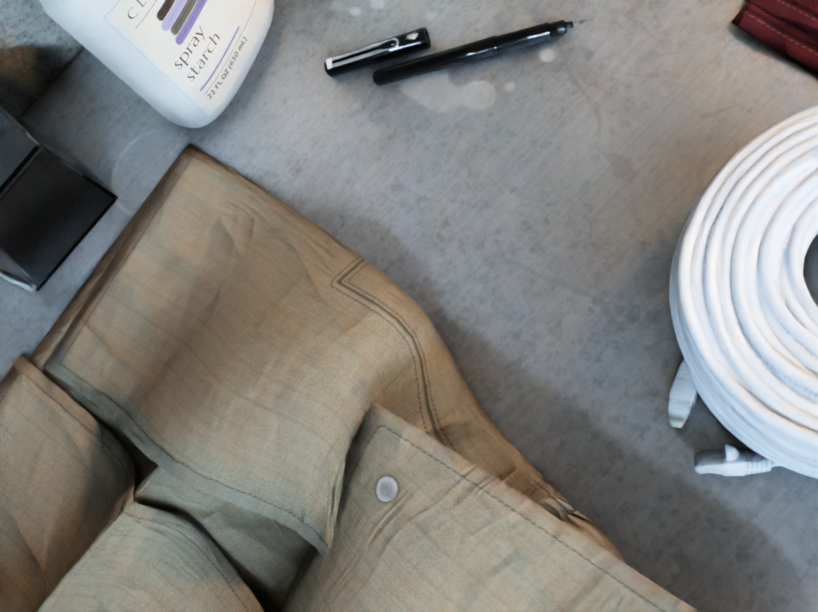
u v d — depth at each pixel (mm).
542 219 516
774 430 398
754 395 402
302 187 571
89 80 651
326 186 566
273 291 509
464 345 509
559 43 544
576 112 528
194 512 516
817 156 421
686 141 503
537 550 412
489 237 523
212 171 591
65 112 650
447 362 492
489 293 513
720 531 443
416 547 417
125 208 609
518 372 496
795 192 420
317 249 522
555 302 500
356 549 433
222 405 474
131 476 516
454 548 414
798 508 435
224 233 570
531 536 413
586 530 419
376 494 436
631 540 454
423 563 415
